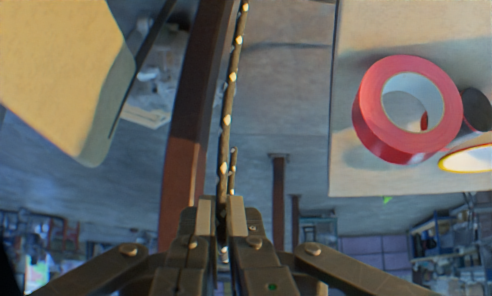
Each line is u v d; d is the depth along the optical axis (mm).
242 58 1683
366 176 1008
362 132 426
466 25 427
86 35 350
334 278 99
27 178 3190
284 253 112
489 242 5644
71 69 331
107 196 4180
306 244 112
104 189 3800
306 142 2837
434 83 467
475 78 551
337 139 718
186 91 938
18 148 2282
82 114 372
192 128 902
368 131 412
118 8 1188
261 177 3670
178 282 69
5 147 2220
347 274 101
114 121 467
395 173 1009
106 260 71
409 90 496
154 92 1328
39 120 278
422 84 477
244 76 1834
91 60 374
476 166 882
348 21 393
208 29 1039
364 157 845
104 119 435
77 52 337
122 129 2216
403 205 6027
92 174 3166
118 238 10645
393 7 382
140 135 2351
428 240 9008
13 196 4198
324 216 6298
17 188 3664
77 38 331
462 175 1123
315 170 3592
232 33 1497
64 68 315
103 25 385
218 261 17251
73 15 312
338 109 593
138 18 1129
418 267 10068
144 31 1163
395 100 587
